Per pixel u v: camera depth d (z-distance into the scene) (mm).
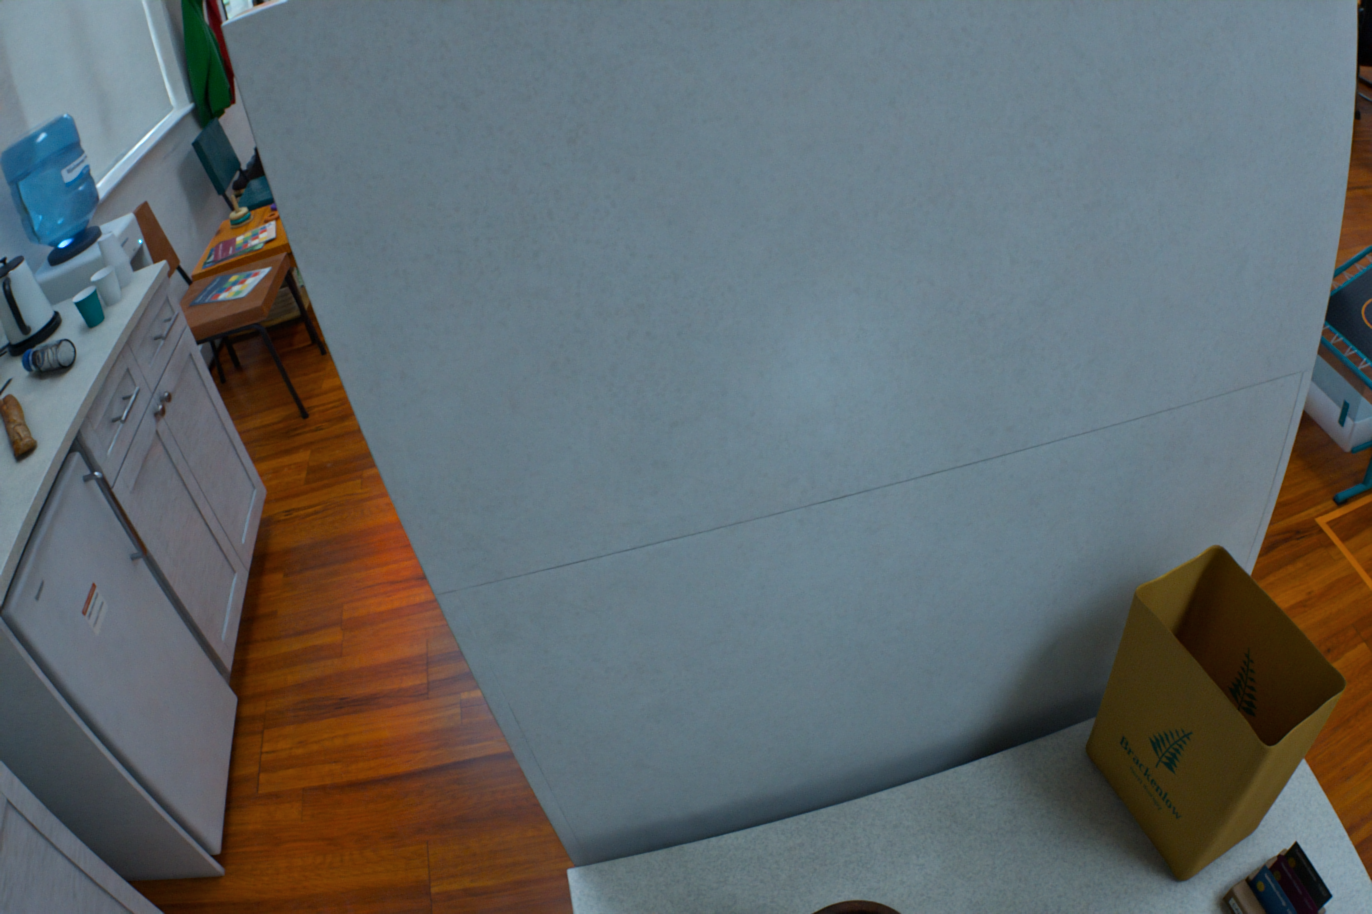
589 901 879
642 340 592
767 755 899
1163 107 549
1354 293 2136
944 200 569
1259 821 757
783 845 901
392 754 1948
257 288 2937
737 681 817
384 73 457
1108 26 507
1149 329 666
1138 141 563
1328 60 536
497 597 701
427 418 595
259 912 1636
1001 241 595
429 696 2070
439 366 574
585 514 668
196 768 1748
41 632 1307
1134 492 778
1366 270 2155
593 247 547
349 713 2054
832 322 611
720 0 468
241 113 4521
